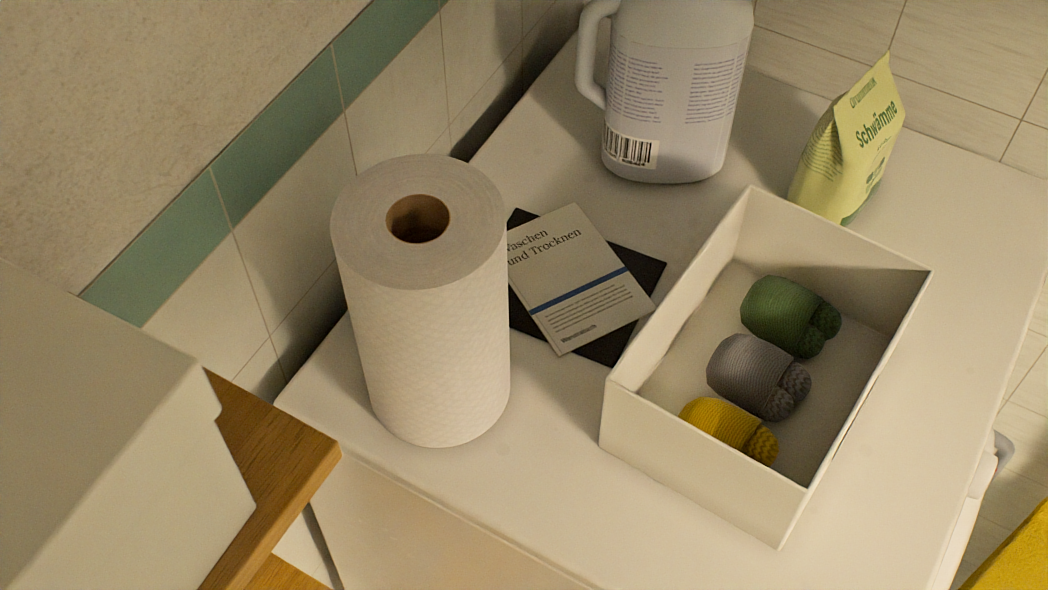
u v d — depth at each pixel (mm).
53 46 599
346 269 736
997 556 1497
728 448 777
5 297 495
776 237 950
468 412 866
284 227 898
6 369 472
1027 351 1326
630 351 829
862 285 928
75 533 437
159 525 506
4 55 571
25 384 467
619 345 958
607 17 1291
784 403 882
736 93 986
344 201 762
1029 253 1012
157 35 670
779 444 895
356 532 1088
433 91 1037
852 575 831
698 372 937
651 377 935
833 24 1129
